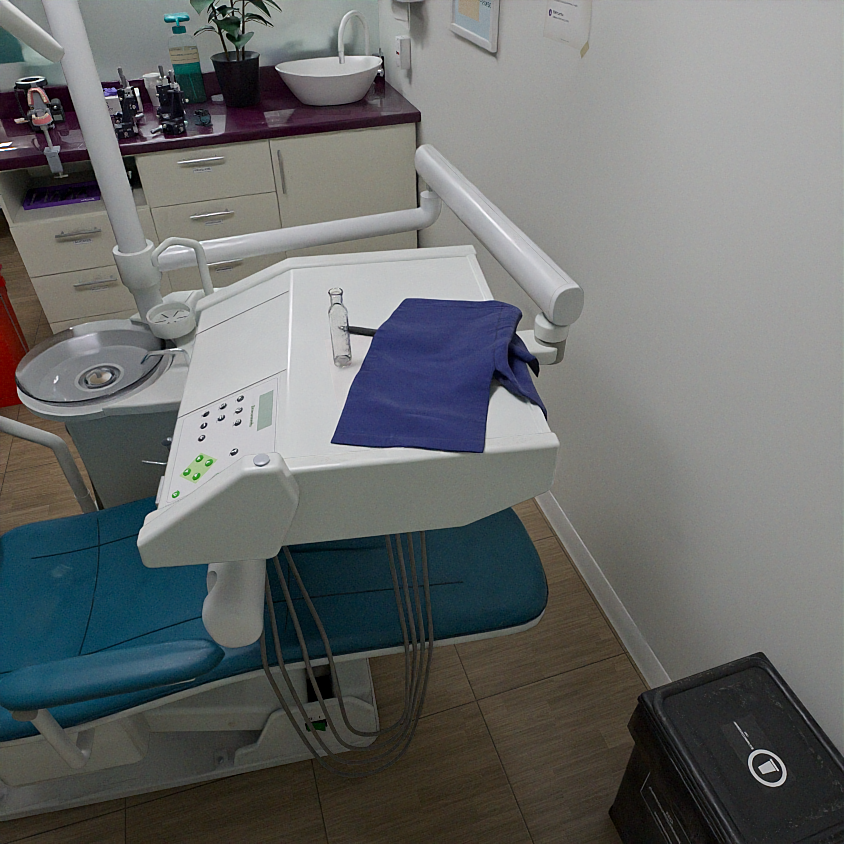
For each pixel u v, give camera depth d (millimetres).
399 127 2727
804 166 1002
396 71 2894
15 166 2366
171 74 2429
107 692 987
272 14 2813
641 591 1764
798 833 1030
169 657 1013
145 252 1446
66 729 1171
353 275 1142
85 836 1528
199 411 951
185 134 2512
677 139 1265
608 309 1635
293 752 1625
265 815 1564
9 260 3778
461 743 1690
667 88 1260
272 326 1043
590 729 1713
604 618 1963
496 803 1580
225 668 1164
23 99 2703
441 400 874
